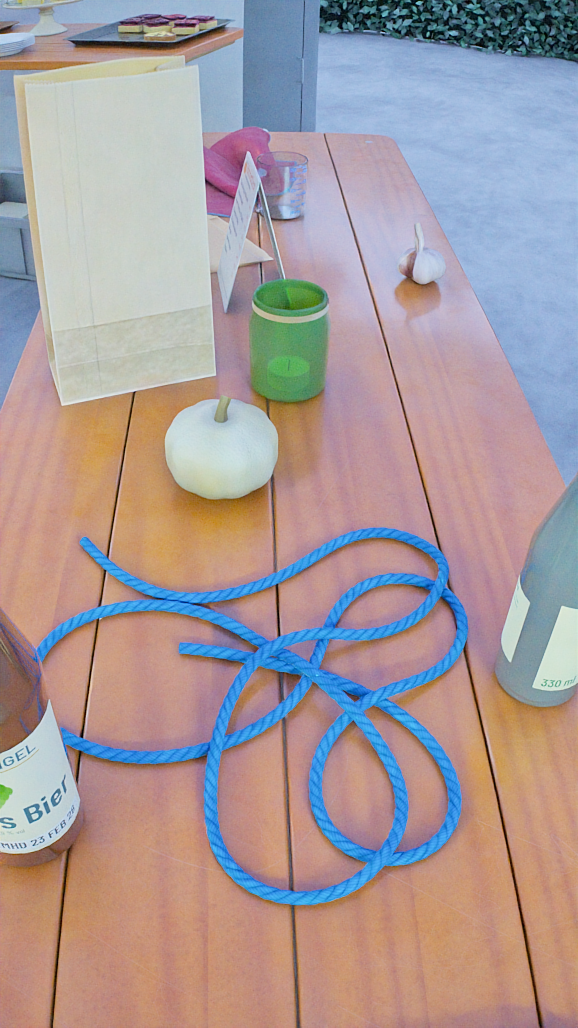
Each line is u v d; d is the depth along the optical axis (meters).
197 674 0.552
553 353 2.388
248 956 0.408
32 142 0.638
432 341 0.884
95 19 2.737
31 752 0.383
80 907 0.426
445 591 0.601
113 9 2.692
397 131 4.059
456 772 0.496
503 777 0.493
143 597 0.603
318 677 0.525
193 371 0.814
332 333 0.891
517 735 0.516
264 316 0.739
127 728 0.518
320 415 0.776
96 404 0.786
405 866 0.449
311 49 3.152
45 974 0.394
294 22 3.014
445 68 5.420
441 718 0.527
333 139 1.430
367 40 6.149
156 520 0.665
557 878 0.439
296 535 0.655
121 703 0.533
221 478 0.651
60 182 0.660
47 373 0.827
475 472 0.717
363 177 1.274
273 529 0.685
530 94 4.969
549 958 0.402
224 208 1.157
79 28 2.438
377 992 0.392
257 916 0.426
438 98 4.691
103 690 0.540
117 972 0.398
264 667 0.555
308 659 0.563
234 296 0.953
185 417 0.670
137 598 0.602
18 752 0.375
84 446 0.737
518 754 0.505
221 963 0.405
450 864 0.449
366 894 0.436
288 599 0.604
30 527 0.657
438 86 4.949
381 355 0.859
